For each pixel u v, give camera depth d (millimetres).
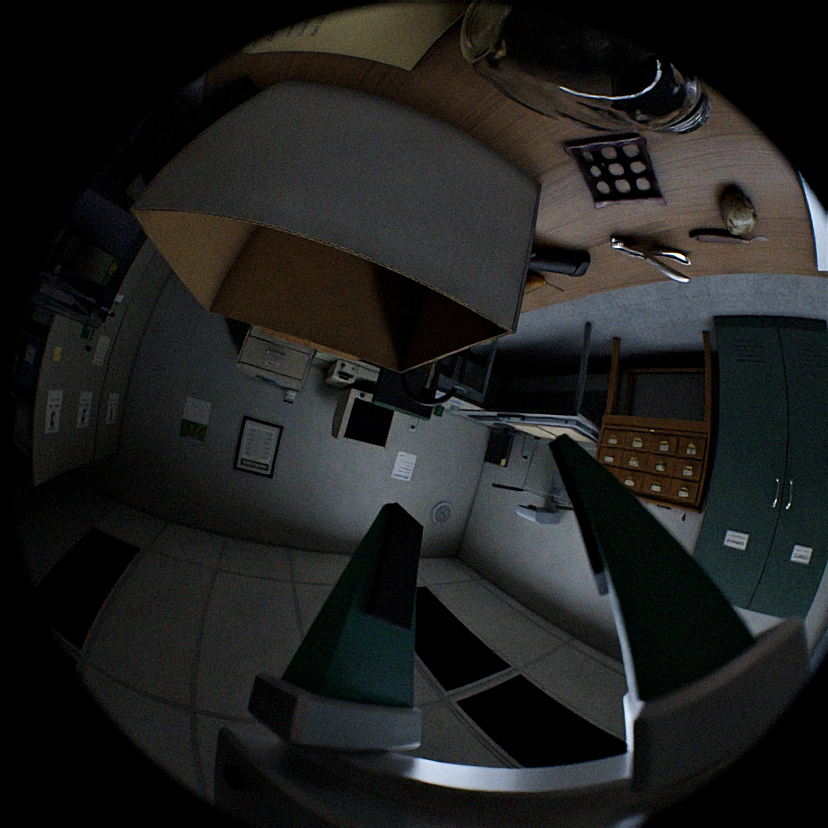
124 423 1165
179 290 1316
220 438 1742
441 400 517
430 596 2076
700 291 857
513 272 221
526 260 226
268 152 99
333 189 136
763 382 673
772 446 609
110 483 1062
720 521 790
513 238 219
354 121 123
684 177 115
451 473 3011
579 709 850
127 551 797
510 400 3055
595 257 340
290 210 125
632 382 1886
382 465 2569
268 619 1137
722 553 728
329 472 2297
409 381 1659
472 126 168
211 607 957
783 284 371
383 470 2579
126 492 1184
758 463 671
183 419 1533
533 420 1957
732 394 840
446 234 185
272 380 1680
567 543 2089
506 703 943
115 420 1047
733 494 764
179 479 1533
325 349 1379
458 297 196
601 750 484
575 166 188
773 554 474
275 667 812
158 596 730
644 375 1839
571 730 686
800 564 303
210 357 1615
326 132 116
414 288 483
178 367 1454
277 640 1007
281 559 1874
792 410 509
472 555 2986
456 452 3019
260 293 350
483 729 743
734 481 774
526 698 983
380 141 141
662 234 224
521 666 1297
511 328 223
